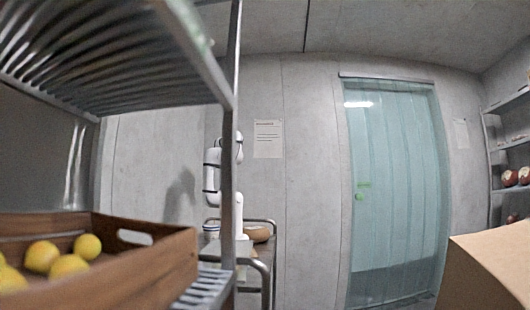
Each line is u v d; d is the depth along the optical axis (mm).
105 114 508
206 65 289
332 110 1522
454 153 1307
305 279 1305
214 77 326
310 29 1358
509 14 426
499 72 1028
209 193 870
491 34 755
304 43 1507
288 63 1643
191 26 220
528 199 672
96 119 517
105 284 126
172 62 305
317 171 1451
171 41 250
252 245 1006
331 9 1128
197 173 1449
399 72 1511
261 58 1683
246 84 1649
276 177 1479
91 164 507
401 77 1466
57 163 399
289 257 1355
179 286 267
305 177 1454
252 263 495
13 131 252
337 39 1439
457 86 1405
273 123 1557
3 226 146
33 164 316
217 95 394
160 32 228
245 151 1543
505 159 1087
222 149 463
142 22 203
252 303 1308
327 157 1461
